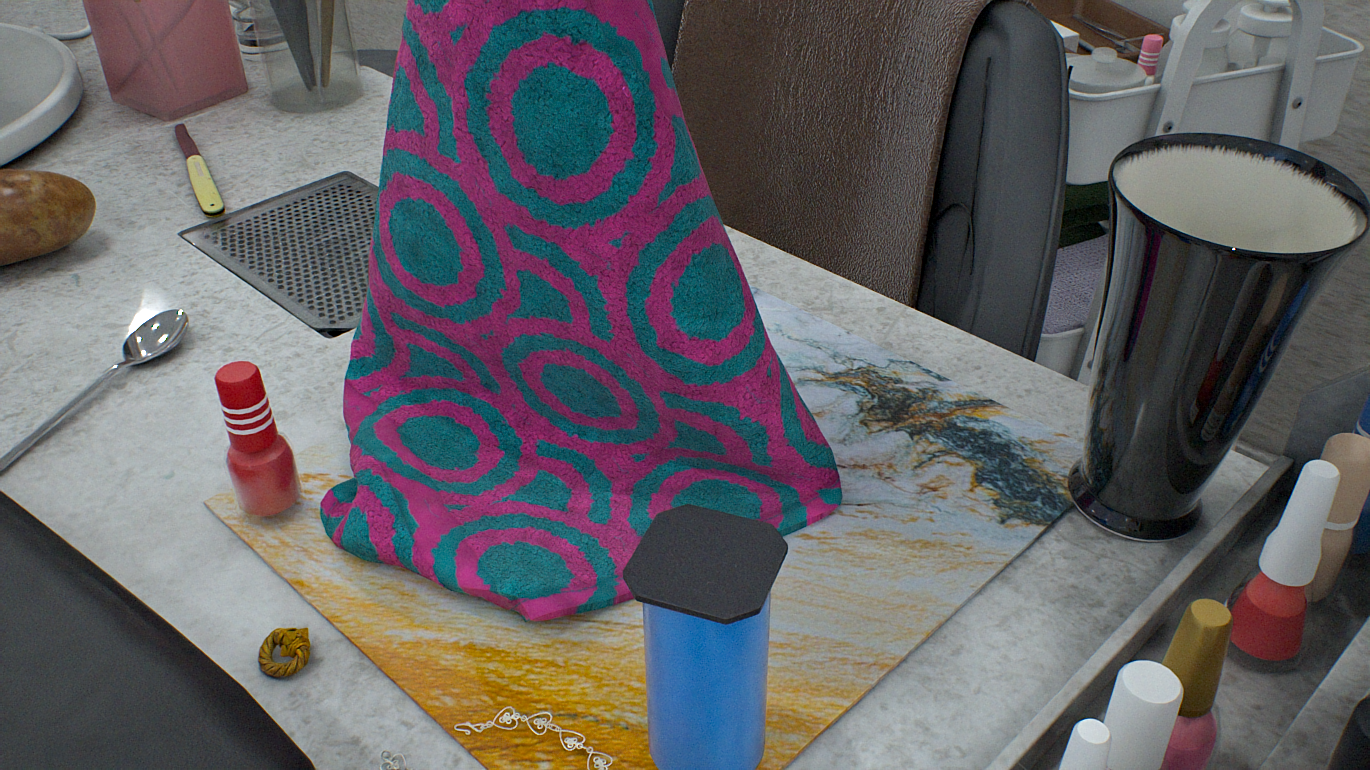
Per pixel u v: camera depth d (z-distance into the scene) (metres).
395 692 0.447
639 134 0.425
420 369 0.545
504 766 0.417
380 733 0.432
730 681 0.378
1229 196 0.474
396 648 0.461
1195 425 0.461
